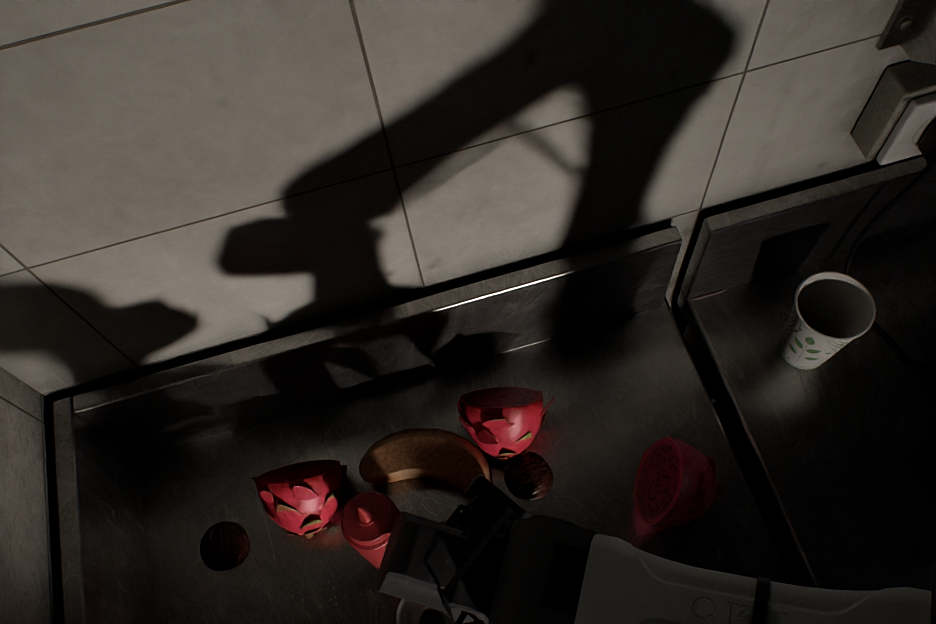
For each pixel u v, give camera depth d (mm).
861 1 631
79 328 733
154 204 616
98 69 496
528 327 918
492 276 855
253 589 867
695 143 740
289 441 935
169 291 721
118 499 857
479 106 618
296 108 569
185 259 686
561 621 474
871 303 835
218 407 883
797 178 848
